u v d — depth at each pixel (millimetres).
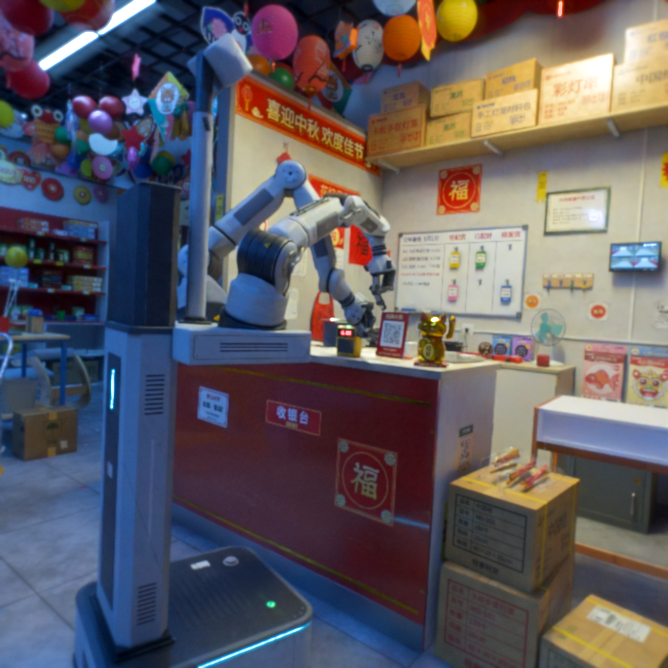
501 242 3418
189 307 1307
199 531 2325
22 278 5146
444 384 1588
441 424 1591
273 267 1134
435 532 1612
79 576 1928
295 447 1941
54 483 2868
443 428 1605
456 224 3641
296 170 1551
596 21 3059
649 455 1733
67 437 3417
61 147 5326
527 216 3322
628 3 2952
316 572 1874
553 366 2975
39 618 1665
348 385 1778
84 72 4904
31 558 2040
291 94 3151
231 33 3300
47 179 5475
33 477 2945
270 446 2029
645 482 2592
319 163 3404
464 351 3603
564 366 3055
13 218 5258
